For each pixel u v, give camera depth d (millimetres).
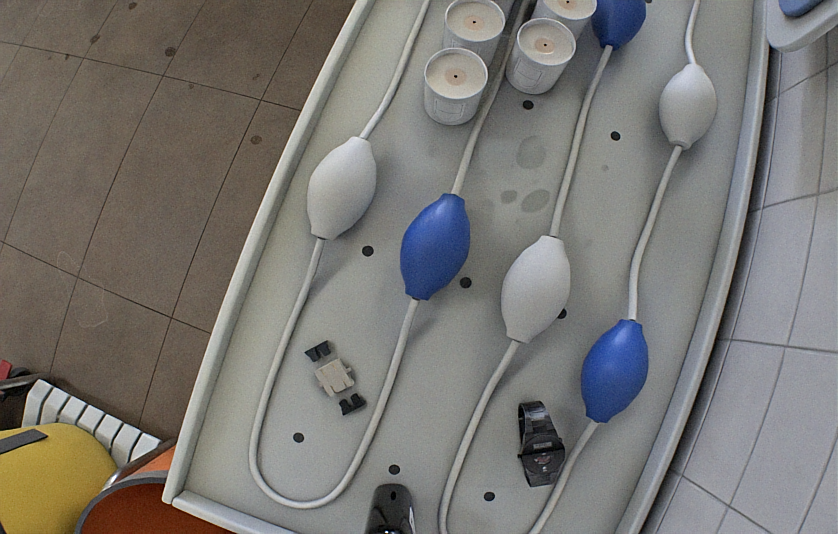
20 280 990
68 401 874
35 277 991
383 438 423
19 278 990
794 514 244
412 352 431
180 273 995
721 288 411
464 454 415
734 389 369
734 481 319
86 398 964
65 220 1005
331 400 426
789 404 296
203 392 400
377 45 460
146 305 987
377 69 457
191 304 989
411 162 448
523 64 406
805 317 313
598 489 418
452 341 432
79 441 786
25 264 994
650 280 438
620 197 446
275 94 1035
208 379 402
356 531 413
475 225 442
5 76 1045
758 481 293
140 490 692
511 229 442
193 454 419
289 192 444
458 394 427
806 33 294
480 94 398
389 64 458
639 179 448
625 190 447
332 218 392
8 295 986
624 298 437
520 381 429
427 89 398
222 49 1047
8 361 969
